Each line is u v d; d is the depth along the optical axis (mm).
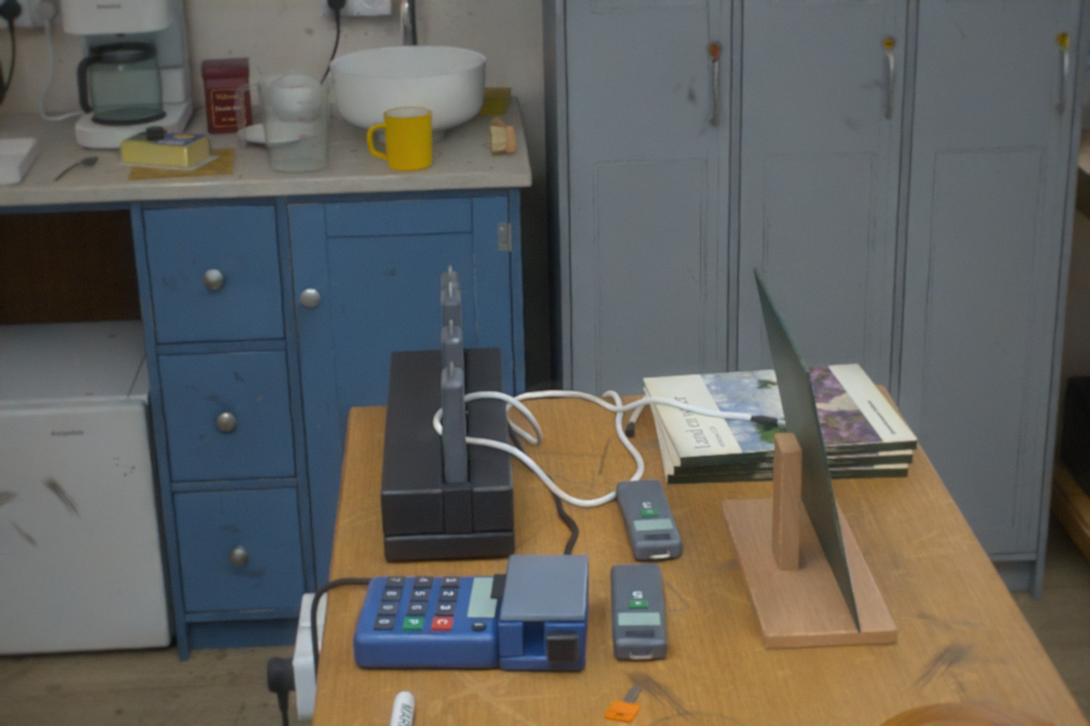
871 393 1939
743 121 3107
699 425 1869
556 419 1984
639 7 3028
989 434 3344
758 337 3250
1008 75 3105
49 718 3157
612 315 3219
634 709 1433
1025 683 1461
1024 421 3337
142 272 3058
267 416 3164
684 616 1574
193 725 3126
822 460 1469
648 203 3150
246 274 3071
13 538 3228
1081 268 3739
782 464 1580
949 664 1490
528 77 3532
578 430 1955
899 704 1436
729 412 1879
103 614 3292
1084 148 3455
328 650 1533
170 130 3209
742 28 3056
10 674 3297
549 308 3668
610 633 1550
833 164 3144
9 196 2978
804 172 3146
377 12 3429
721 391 1953
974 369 3296
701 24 3044
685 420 1882
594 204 3143
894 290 3234
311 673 1733
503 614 1475
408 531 1660
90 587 3271
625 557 1679
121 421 3161
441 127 3133
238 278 3072
